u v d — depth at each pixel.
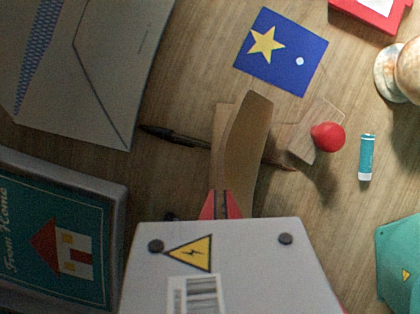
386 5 0.223
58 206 0.128
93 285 0.161
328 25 0.219
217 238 0.087
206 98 0.189
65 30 0.095
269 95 0.216
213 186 0.209
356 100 0.261
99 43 0.119
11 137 0.089
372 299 0.373
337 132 0.200
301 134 0.227
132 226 0.182
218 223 0.094
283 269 0.086
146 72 0.151
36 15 0.073
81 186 0.128
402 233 0.332
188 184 0.202
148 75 0.156
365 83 0.260
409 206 0.348
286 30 0.201
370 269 0.350
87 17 0.104
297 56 0.215
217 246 0.084
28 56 0.081
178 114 0.180
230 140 0.147
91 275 0.158
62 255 0.137
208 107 0.192
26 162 0.096
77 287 0.150
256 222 0.102
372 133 0.284
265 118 0.180
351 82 0.252
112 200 0.164
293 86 0.223
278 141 0.235
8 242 0.095
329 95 0.245
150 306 0.055
